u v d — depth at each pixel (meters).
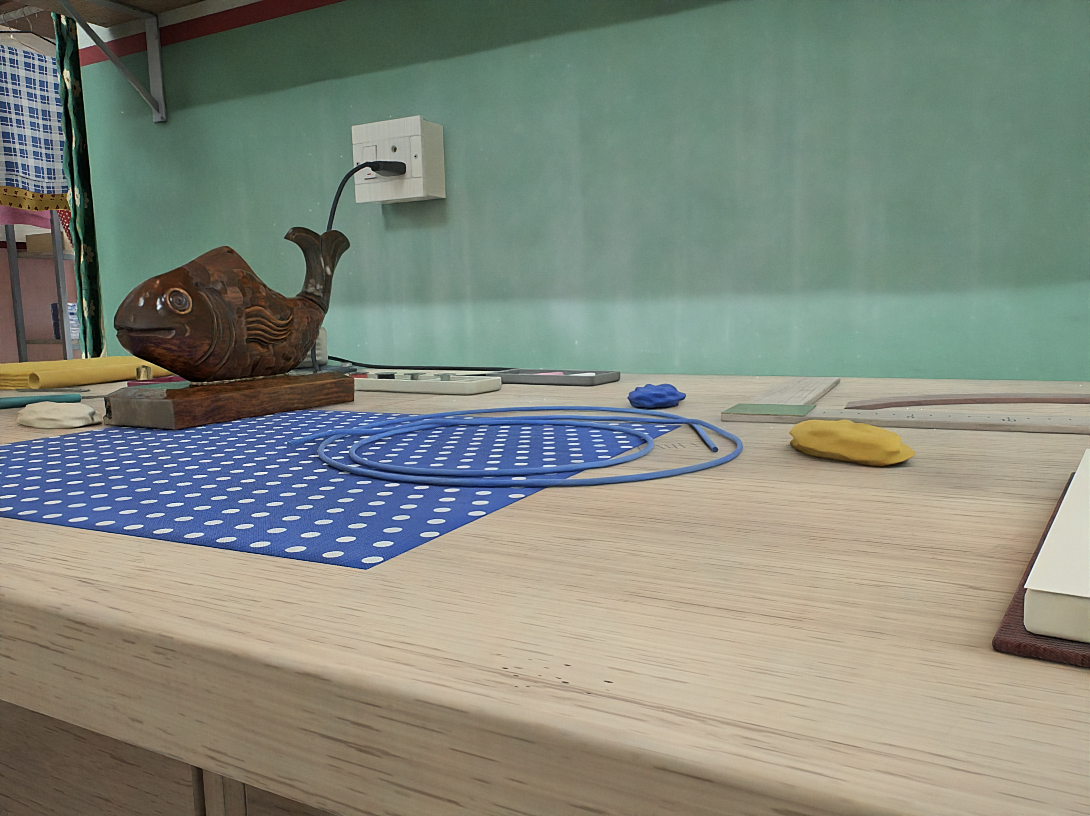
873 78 0.750
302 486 0.360
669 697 0.161
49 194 3.164
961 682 0.164
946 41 0.720
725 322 0.840
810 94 0.776
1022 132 0.702
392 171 0.930
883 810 0.126
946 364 0.750
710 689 0.164
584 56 0.876
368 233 1.038
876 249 0.766
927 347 0.755
